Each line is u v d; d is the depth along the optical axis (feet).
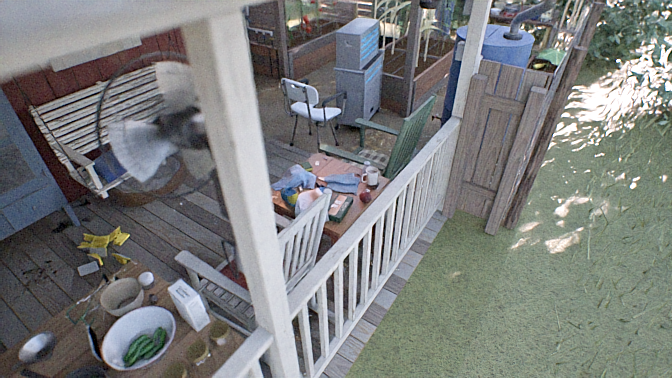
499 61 8.610
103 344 4.472
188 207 10.682
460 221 10.238
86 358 4.627
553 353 7.213
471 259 9.171
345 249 5.470
